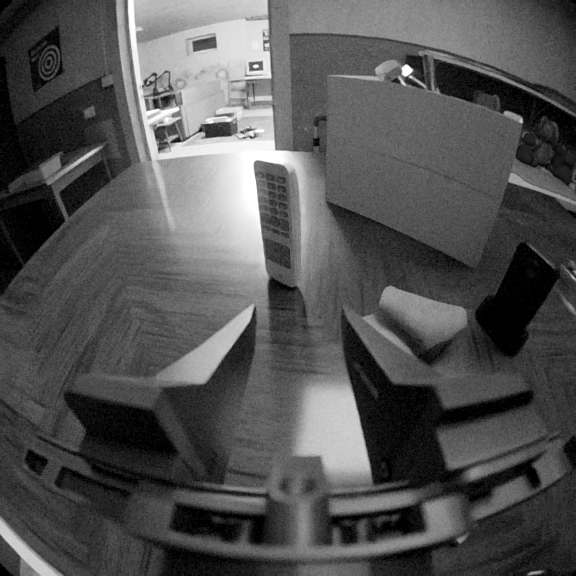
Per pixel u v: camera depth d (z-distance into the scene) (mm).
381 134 363
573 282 321
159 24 3122
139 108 1369
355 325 104
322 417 240
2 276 1679
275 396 256
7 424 195
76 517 145
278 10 887
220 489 55
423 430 53
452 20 756
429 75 294
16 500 128
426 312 266
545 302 318
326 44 1009
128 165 1579
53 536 118
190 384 64
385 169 394
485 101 869
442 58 790
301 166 645
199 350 88
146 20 2598
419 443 54
